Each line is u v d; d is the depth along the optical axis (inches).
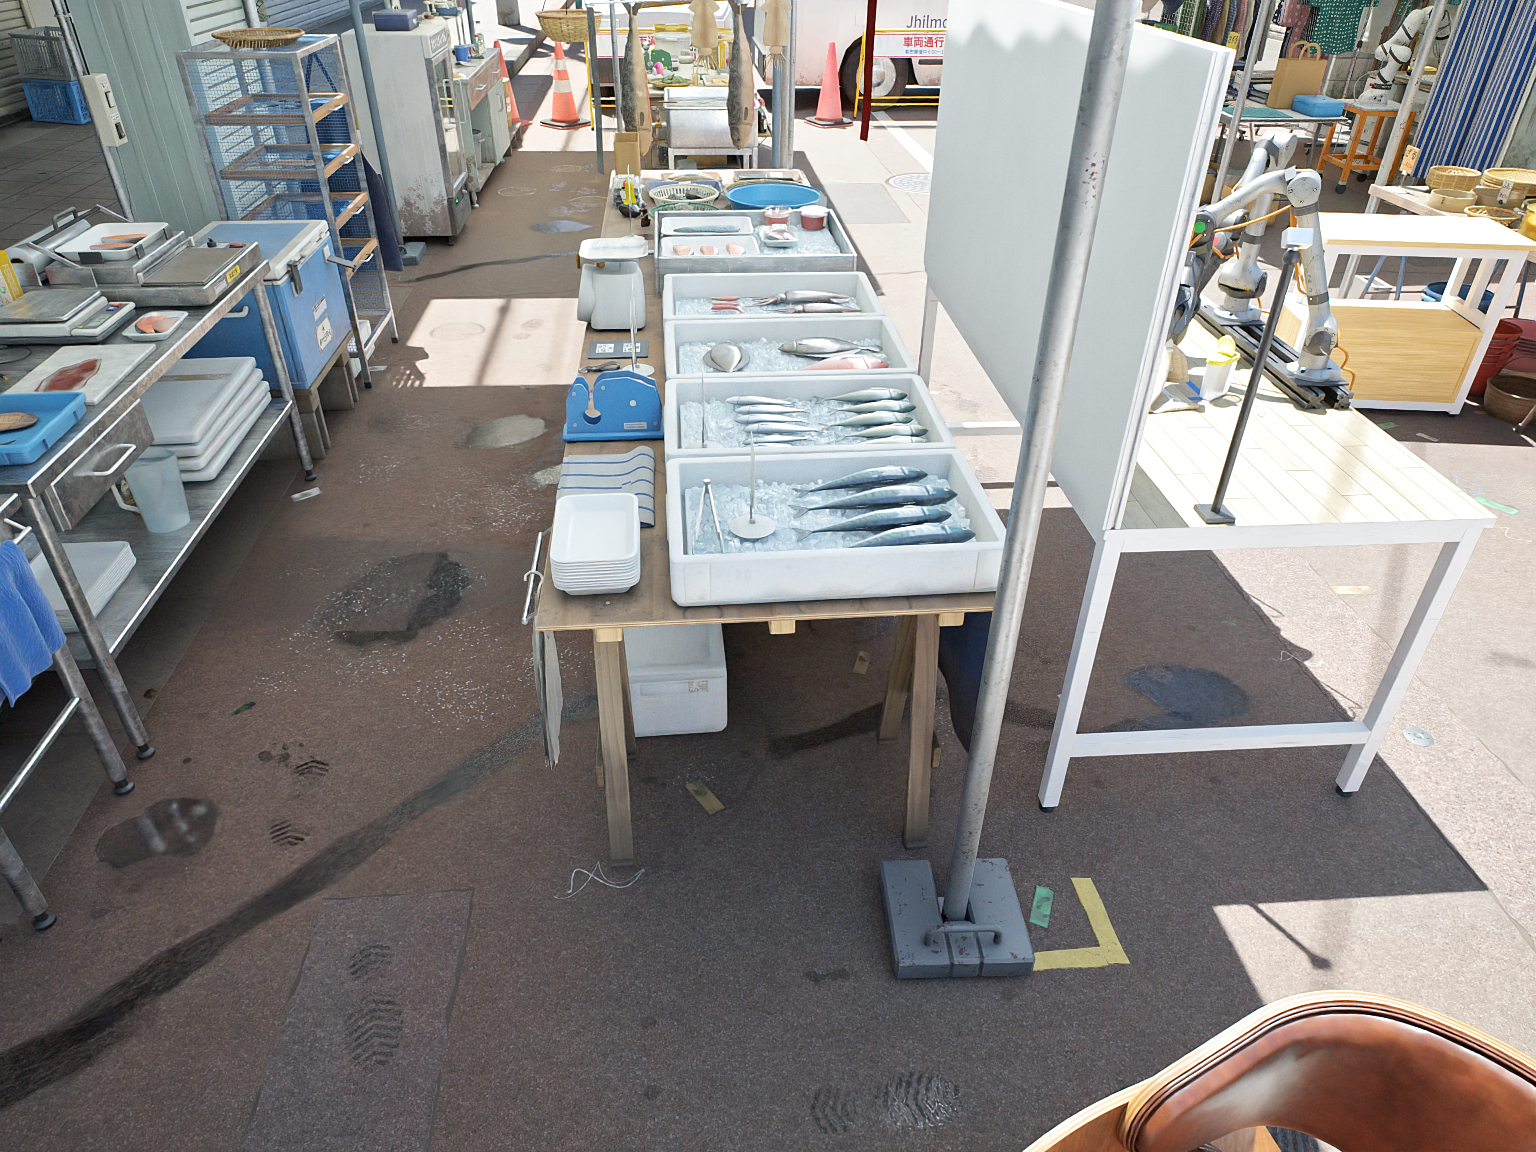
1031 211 89.88
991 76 100.20
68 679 86.94
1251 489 82.12
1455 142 264.59
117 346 103.18
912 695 85.30
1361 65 392.89
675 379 91.57
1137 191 68.70
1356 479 83.78
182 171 182.26
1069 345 54.90
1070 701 86.72
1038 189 87.92
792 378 92.10
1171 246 64.66
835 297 116.58
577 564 67.55
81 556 101.73
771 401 90.40
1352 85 396.70
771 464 78.94
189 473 117.97
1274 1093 42.94
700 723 101.63
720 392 91.80
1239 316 109.54
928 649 83.55
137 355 101.27
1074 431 81.44
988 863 86.42
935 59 392.26
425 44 217.85
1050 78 84.20
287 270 138.17
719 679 98.72
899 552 67.86
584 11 129.02
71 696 87.95
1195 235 95.27
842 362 96.71
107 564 100.89
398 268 185.14
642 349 107.33
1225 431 91.08
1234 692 109.19
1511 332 173.35
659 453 87.91
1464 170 187.87
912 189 295.72
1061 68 81.70
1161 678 111.01
